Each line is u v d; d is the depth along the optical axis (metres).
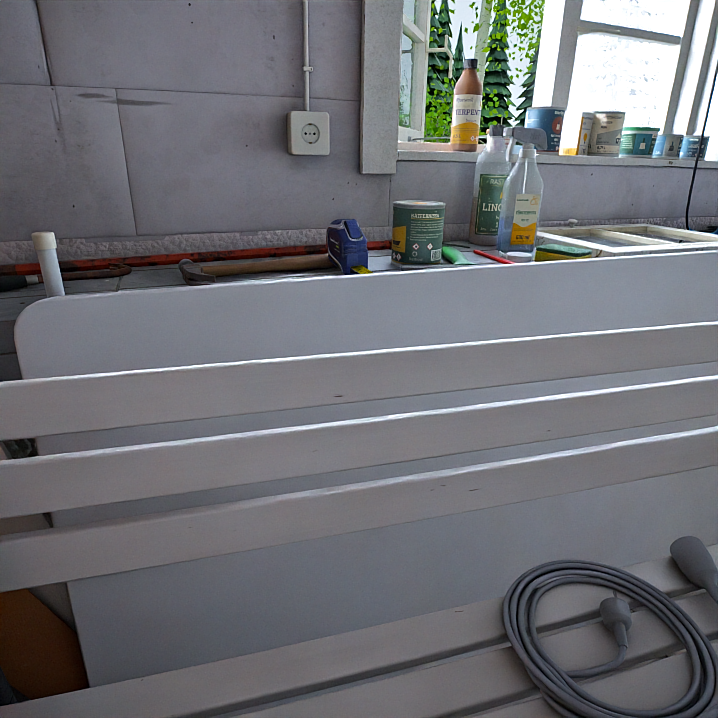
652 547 1.088
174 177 0.972
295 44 0.964
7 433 0.490
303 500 0.586
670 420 0.715
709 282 0.998
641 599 0.657
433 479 0.628
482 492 0.650
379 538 0.819
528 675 0.567
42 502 0.510
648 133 1.384
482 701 0.540
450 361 0.605
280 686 0.548
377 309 0.742
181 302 0.640
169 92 0.918
